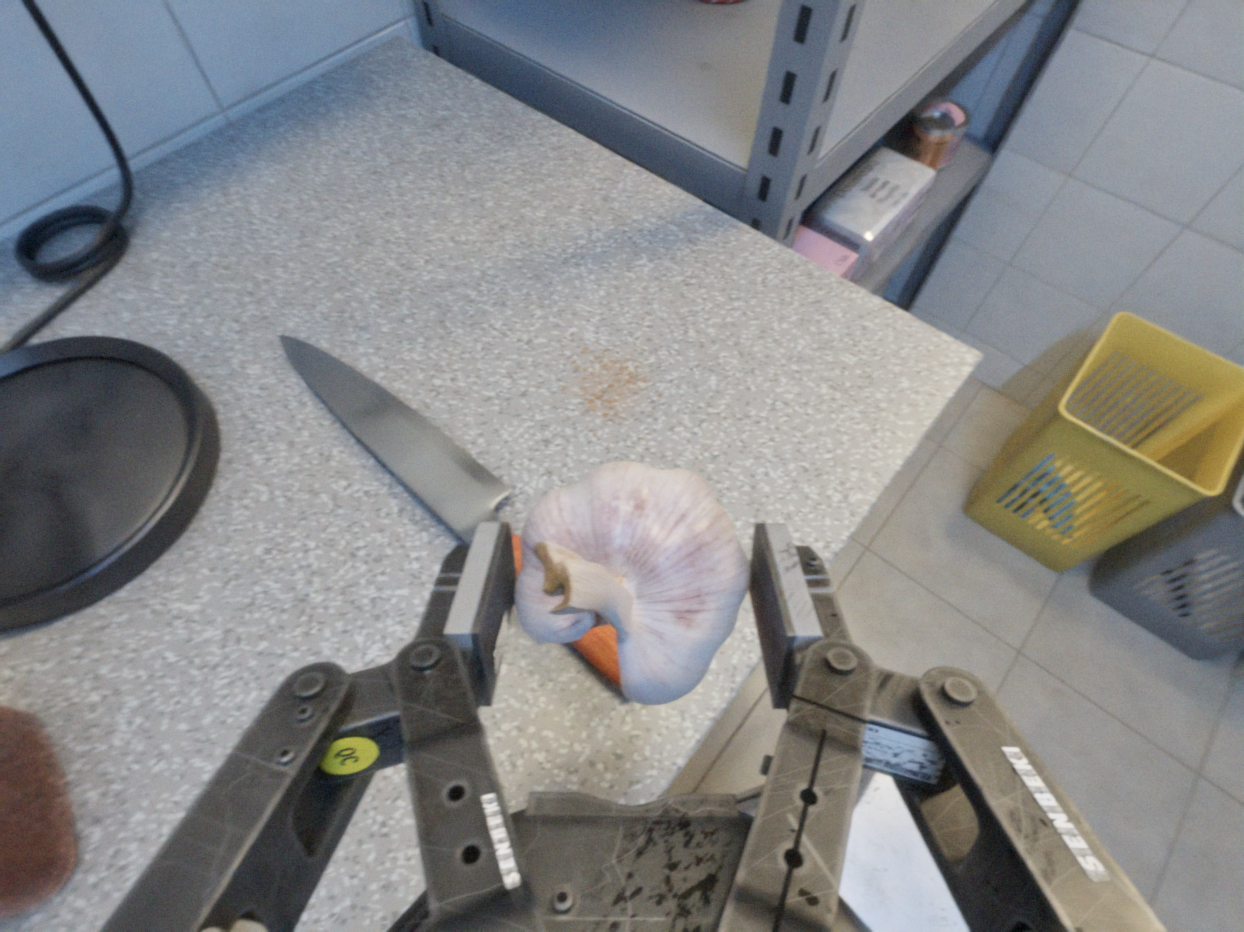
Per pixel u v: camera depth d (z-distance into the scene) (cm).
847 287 46.7
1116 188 113.2
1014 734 10.3
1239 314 113.9
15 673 32.8
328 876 28.7
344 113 55.9
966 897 10.2
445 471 37.6
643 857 8.9
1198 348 114.0
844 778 9.2
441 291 45.9
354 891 28.5
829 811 8.8
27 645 33.4
